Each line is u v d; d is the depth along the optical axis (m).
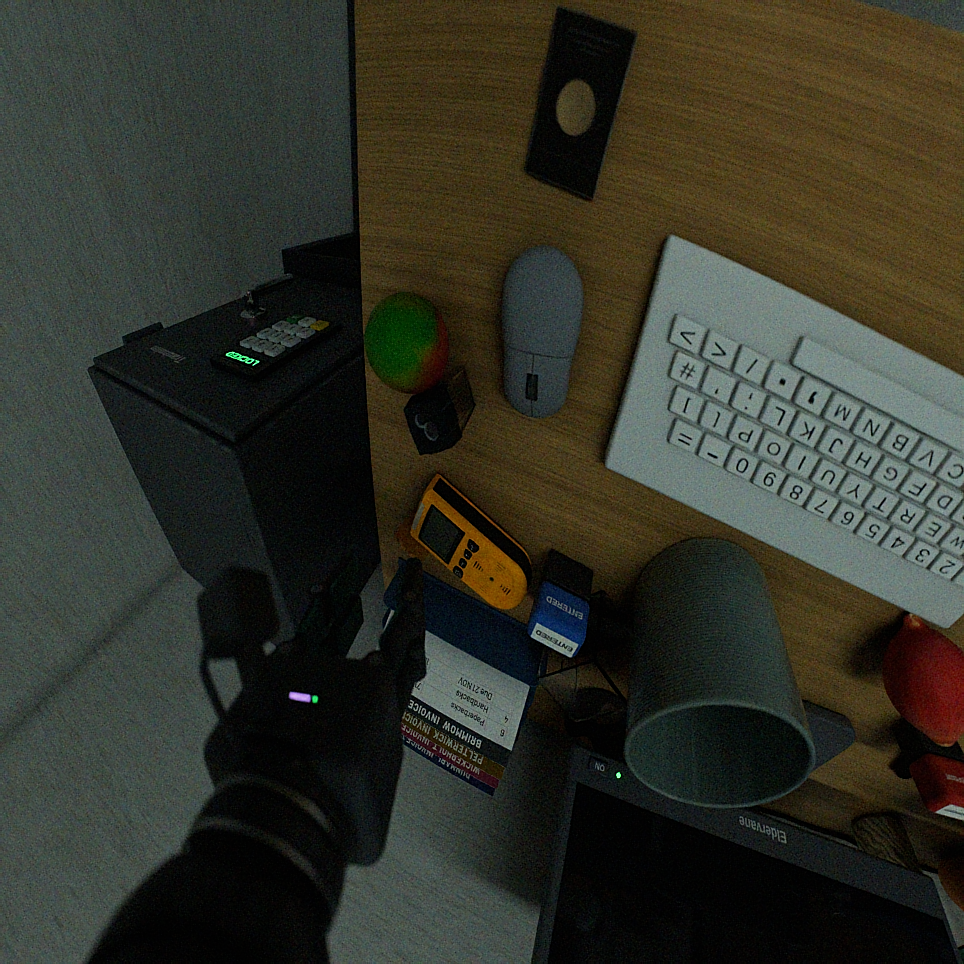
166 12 0.387
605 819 0.321
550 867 0.296
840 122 0.150
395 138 0.240
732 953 0.250
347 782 0.117
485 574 0.375
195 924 0.074
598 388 0.281
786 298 0.191
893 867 0.286
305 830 0.101
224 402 0.338
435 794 0.478
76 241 0.371
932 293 0.163
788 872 0.288
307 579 0.465
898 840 0.358
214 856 0.085
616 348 0.261
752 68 0.155
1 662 0.367
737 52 0.155
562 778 0.516
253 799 0.098
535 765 0.526
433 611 0.437
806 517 0.239
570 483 0.330
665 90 0.176
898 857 0.347
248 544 0.384
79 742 0.402
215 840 0.089
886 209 0.157
